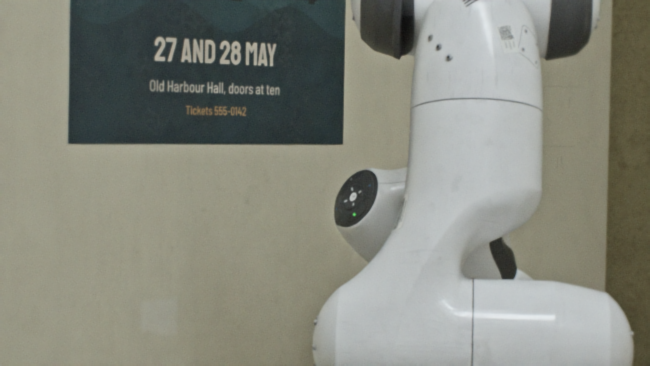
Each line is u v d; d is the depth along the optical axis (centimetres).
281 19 203.3
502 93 136.5
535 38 140.9
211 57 195.7
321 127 208.7
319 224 209.3
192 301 195.3
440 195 135.6
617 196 250.1
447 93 137.0
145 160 189.6
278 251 204.6
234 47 198.2
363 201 183.4
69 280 182.9
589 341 132.6
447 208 135.1
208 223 196.5
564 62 242.8
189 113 193.7
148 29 189.0
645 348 247.0
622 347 133.8
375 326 133.9
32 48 178.4
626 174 248.9
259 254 202.4
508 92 136.7
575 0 146.6
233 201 199.1
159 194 191.2
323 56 208.5
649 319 246.4
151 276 190.9
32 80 178.5
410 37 147.6
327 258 210.5
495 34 137.7
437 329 133.2
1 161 176.2
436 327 133.3
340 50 210.5
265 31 201.5
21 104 177.7
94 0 183.7
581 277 247.7
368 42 150.6
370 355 133.7
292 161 205.6
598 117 249.1
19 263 178.3
